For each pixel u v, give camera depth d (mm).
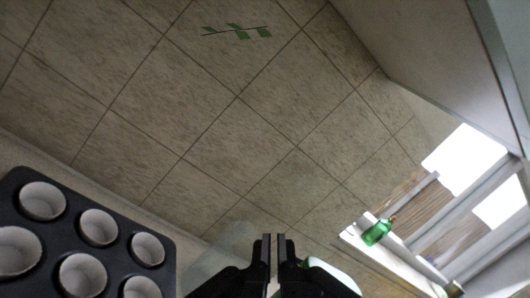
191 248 586
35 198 386
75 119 439
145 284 410
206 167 535
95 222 437
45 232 341
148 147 492
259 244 222
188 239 601
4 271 295
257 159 549
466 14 188
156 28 402
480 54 211
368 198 665
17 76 387
